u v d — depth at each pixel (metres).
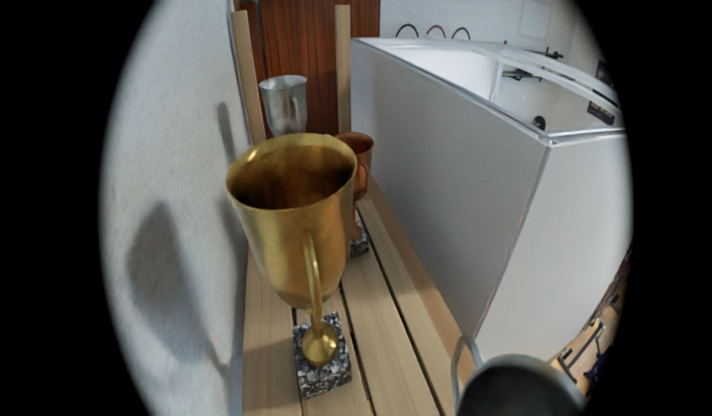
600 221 0.542
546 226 0.426
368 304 0.414
